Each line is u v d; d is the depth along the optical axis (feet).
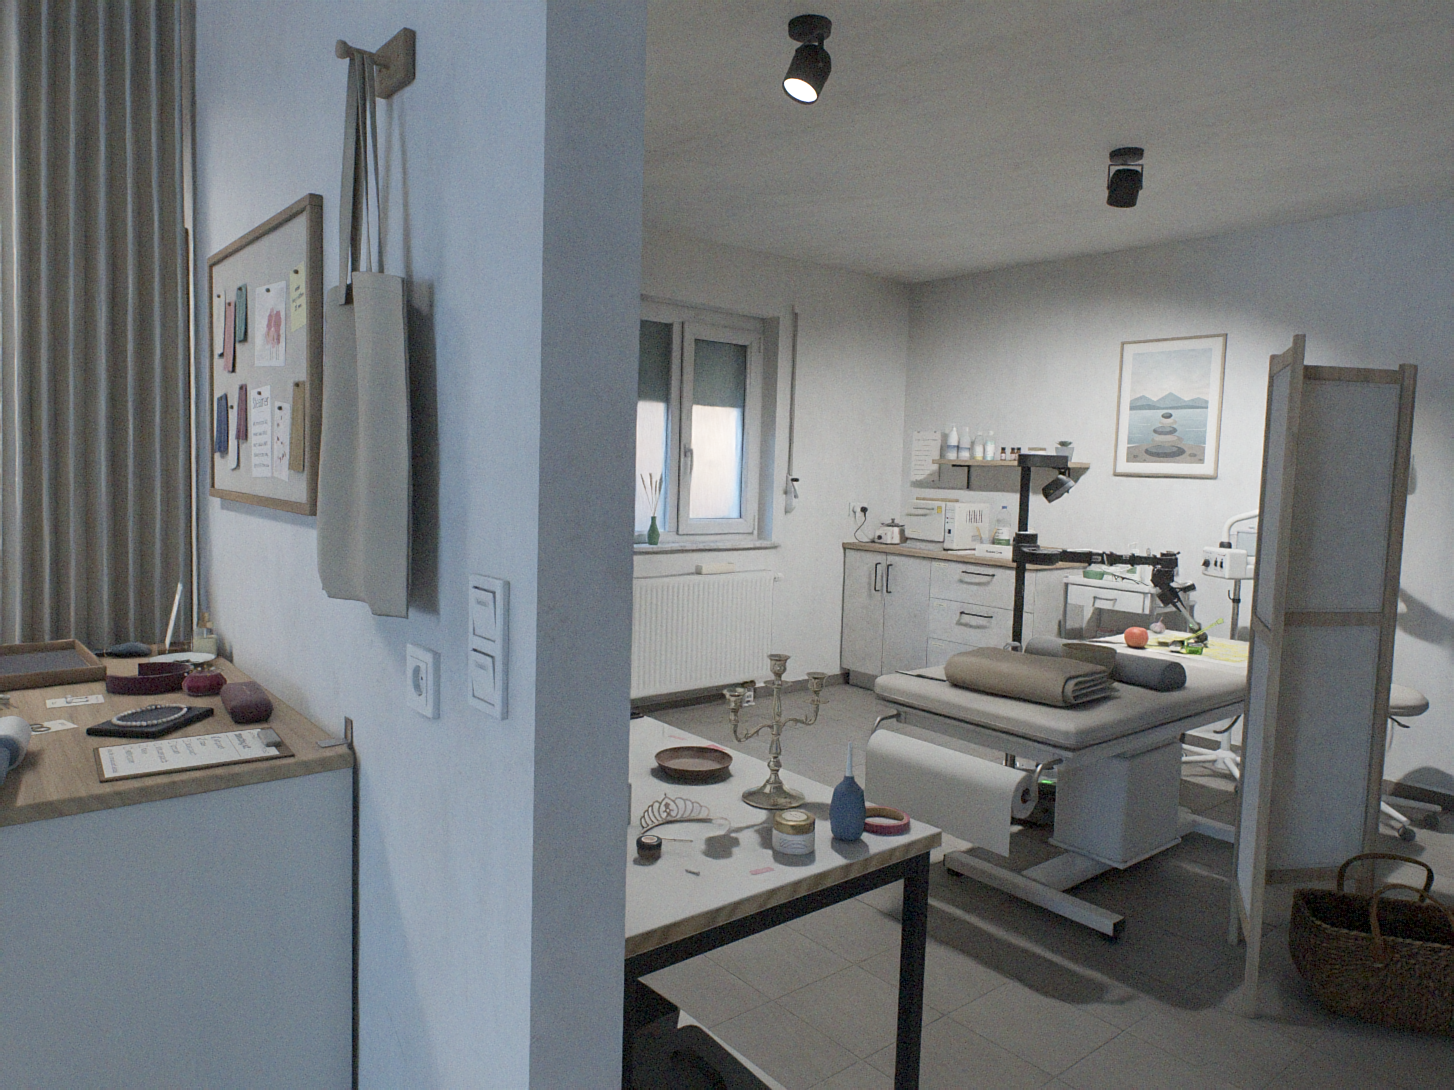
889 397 19.968
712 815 5.215
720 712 17.160
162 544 7.229
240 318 6.024
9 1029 3.878
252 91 5.894
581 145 3.266
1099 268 16.858
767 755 14.702
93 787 4.047
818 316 18.519
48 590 6.694
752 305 17.466
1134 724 8.683
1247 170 12.062
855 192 13.549
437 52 3.807
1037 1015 7.873
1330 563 9.160
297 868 4.540
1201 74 9.237
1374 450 9.152
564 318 3.277
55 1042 3.981
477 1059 3.750
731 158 12.209
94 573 6.963
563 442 3.311
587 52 3.252
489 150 3.484
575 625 3.399
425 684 3.950
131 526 6.985
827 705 17.897
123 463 7.017
